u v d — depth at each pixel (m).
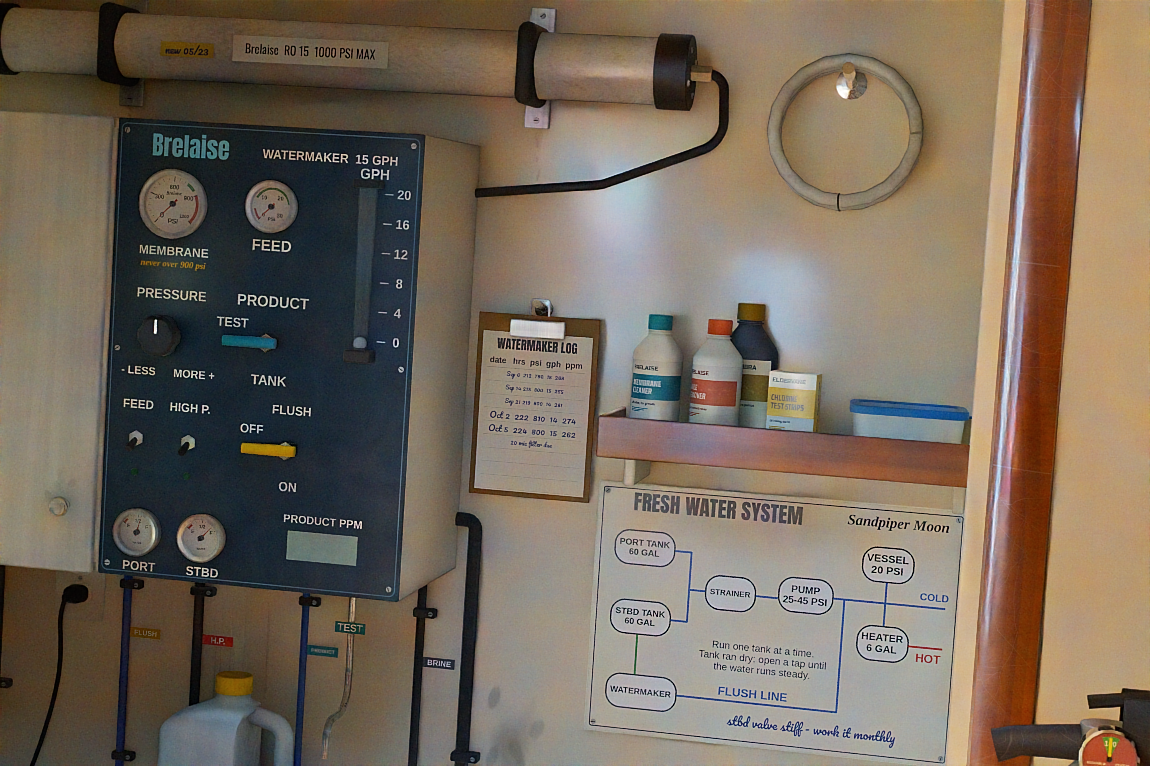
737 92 2.643
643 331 2.684
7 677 2.880
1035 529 1.075
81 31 2.702
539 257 2.704
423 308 2.494
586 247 2.692
